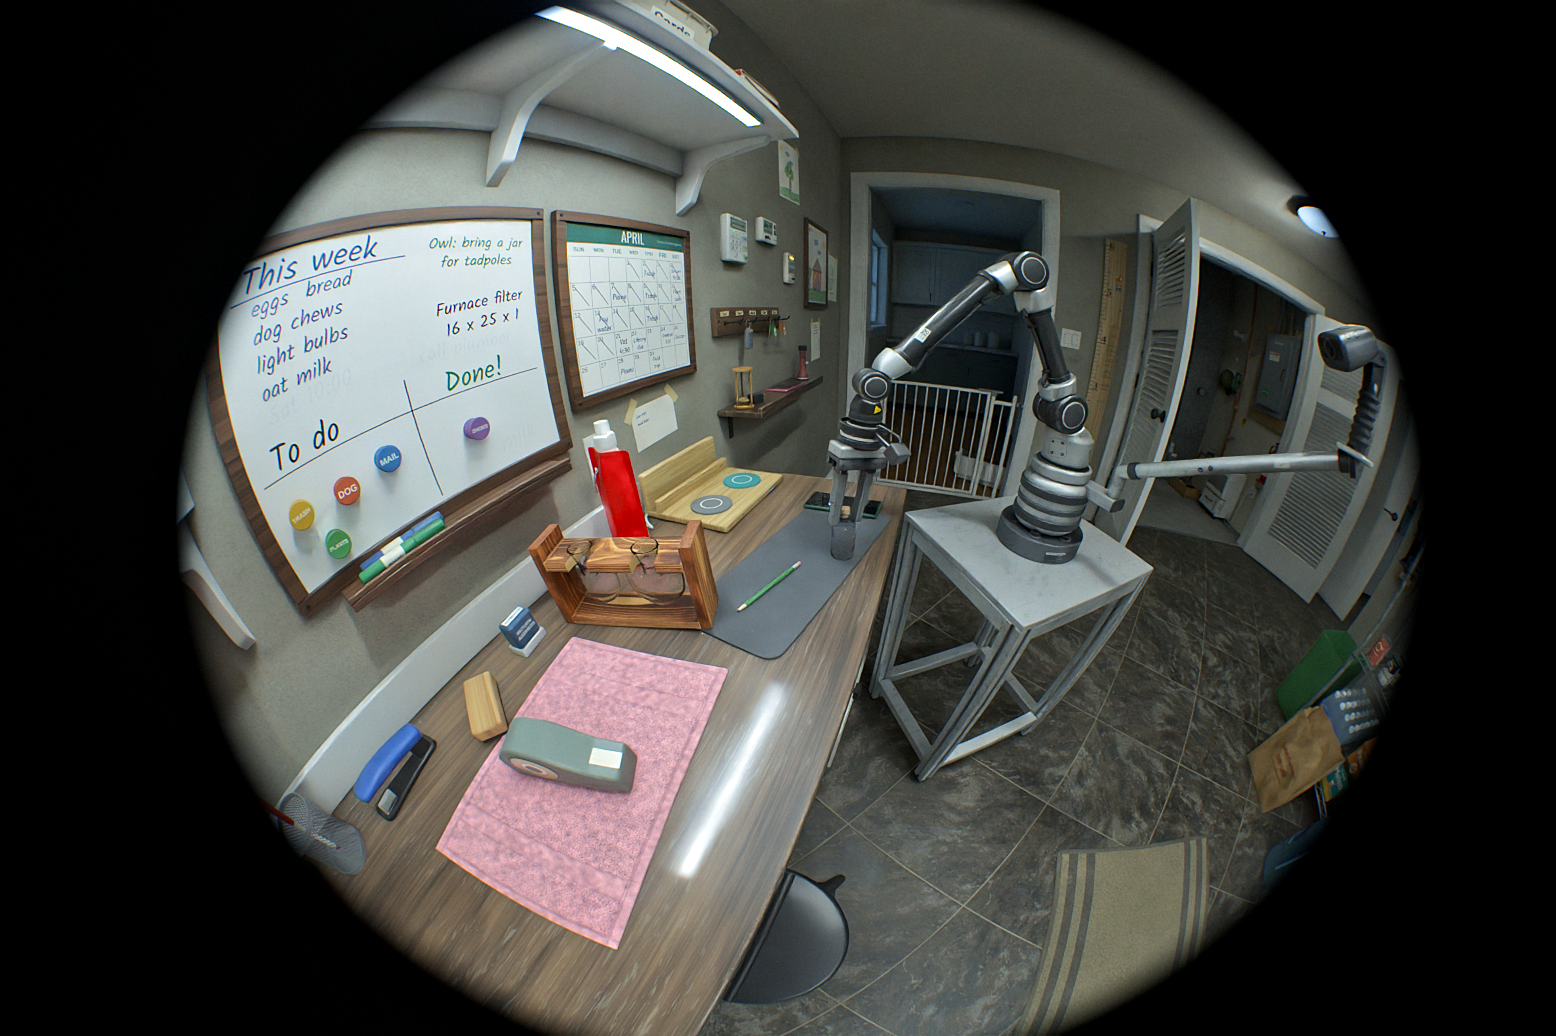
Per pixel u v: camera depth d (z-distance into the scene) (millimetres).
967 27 315
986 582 623
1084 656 792
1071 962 309
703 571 506
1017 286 443
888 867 706
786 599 588
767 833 288
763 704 429
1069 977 264
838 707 426
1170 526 2169
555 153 328
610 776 290
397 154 119
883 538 742
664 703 420
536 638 483
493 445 453
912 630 1494
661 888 225
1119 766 845
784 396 1160
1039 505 638
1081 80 408
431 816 220
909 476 2789
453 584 426
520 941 129
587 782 295
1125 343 1609
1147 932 289
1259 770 559
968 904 572
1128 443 1803
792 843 279
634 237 569
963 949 449
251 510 129
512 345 434
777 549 704
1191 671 1103
